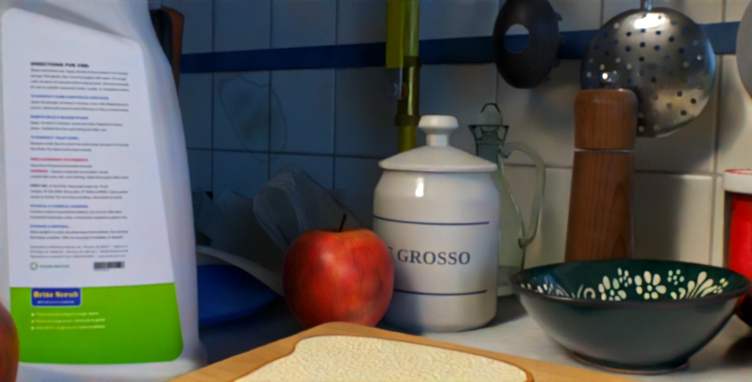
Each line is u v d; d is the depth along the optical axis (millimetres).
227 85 915
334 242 432
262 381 278
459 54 724
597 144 540
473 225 475
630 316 373
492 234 489
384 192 489
